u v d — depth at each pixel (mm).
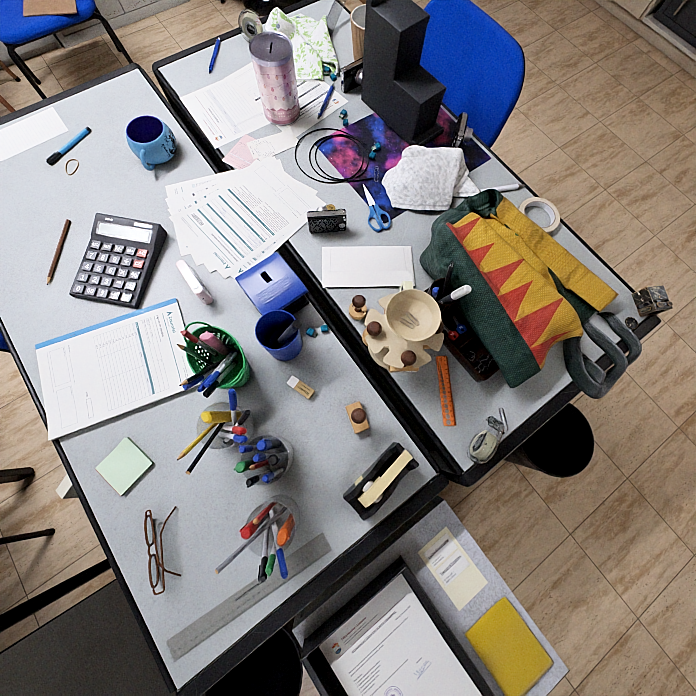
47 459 1291
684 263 1664
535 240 731
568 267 734
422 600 622
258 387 669
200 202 783
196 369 602
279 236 766
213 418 547
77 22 1417
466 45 913
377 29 716
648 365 1501
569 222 1707
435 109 804
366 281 740
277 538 496
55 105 854
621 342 728
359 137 863
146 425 639
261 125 862
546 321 628
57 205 770
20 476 1226
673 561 1276
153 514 597
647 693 1154
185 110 868
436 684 632
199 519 597
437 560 698
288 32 916
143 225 722
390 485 582
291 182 810
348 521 606
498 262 665
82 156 812
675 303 1597
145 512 568
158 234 727
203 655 541
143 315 695
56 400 639
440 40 956
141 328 687
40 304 700
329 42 925
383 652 643
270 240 762
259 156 831
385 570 681
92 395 644
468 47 912
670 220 1736
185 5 2058
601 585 1243
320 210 746
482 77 918
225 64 919
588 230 1698
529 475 1345
